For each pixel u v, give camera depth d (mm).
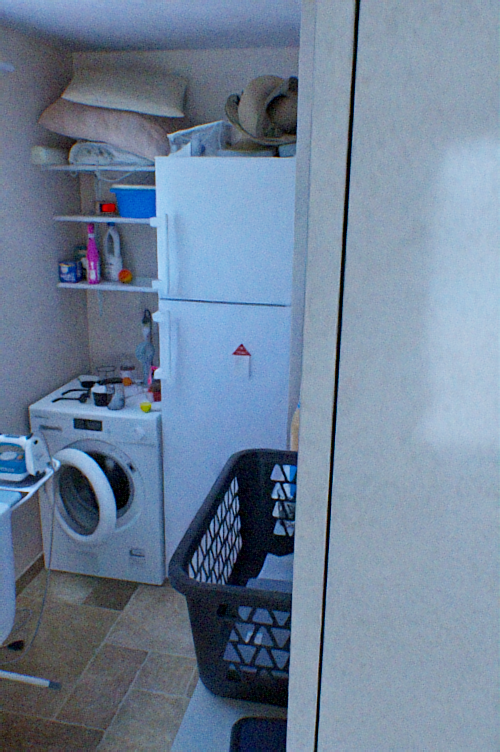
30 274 2900
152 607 2922
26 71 2748
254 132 2437
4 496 2039
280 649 1169
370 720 395
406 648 376
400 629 373
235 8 2249
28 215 2848
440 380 328
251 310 2611
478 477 338
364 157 306
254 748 1059
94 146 2937
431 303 319
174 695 2429
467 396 328
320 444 353
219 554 1462
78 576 3139
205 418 2789
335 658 388
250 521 1717
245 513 1700
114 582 3097
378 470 349
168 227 2594
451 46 286
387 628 375
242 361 2673
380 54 293
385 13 288
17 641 2641
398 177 306
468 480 340
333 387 343
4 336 2741
